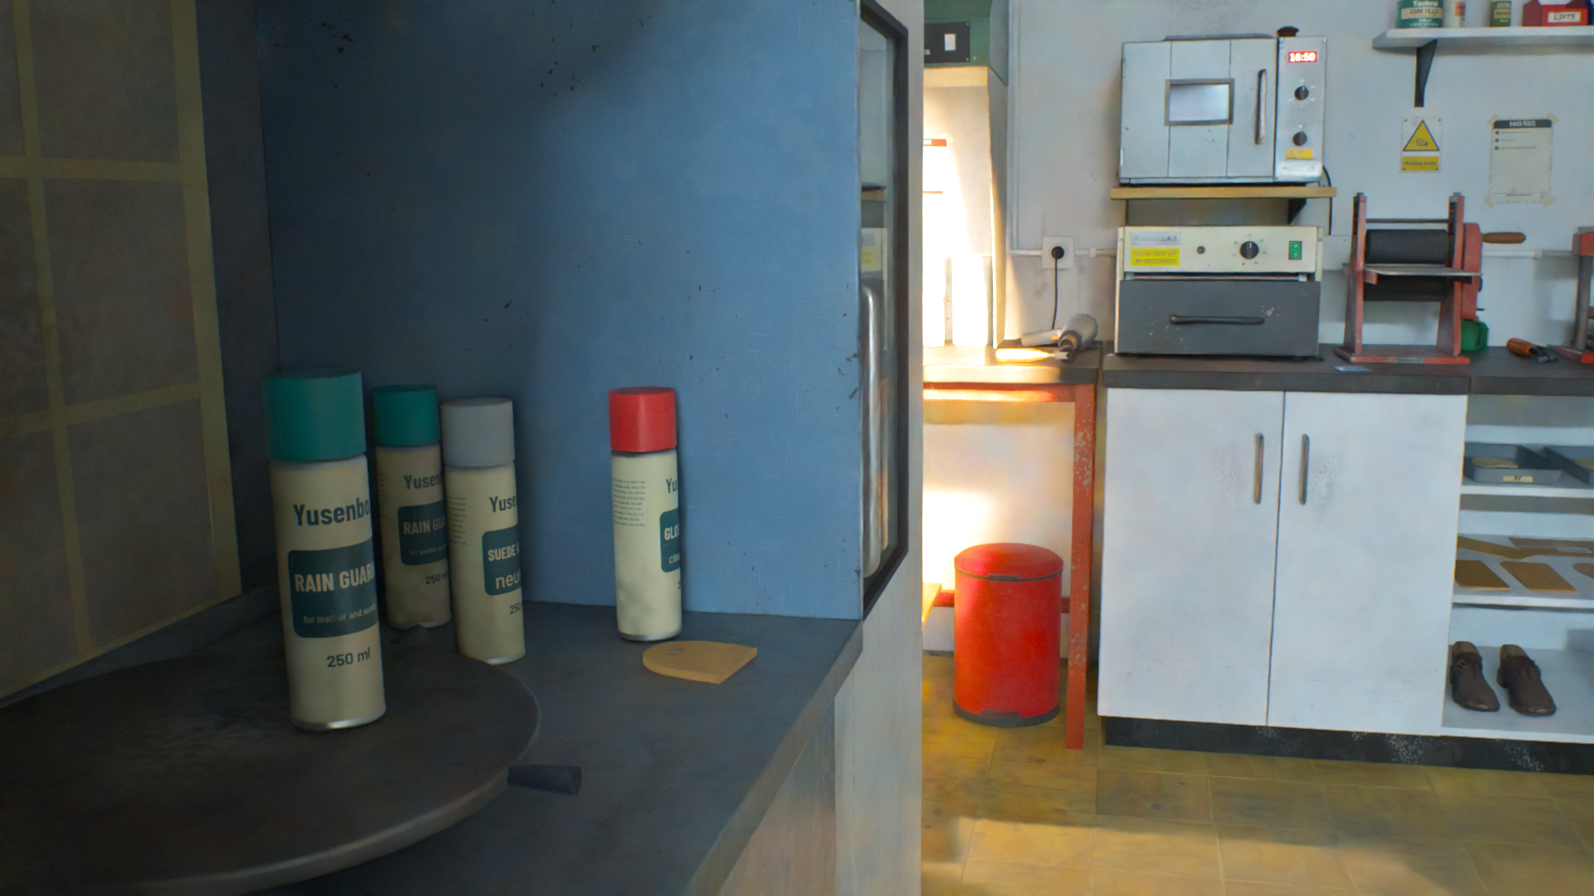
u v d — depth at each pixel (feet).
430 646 3.374
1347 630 9.308
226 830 1.981
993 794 9.285
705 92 3.399
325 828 1.990
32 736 2.346
